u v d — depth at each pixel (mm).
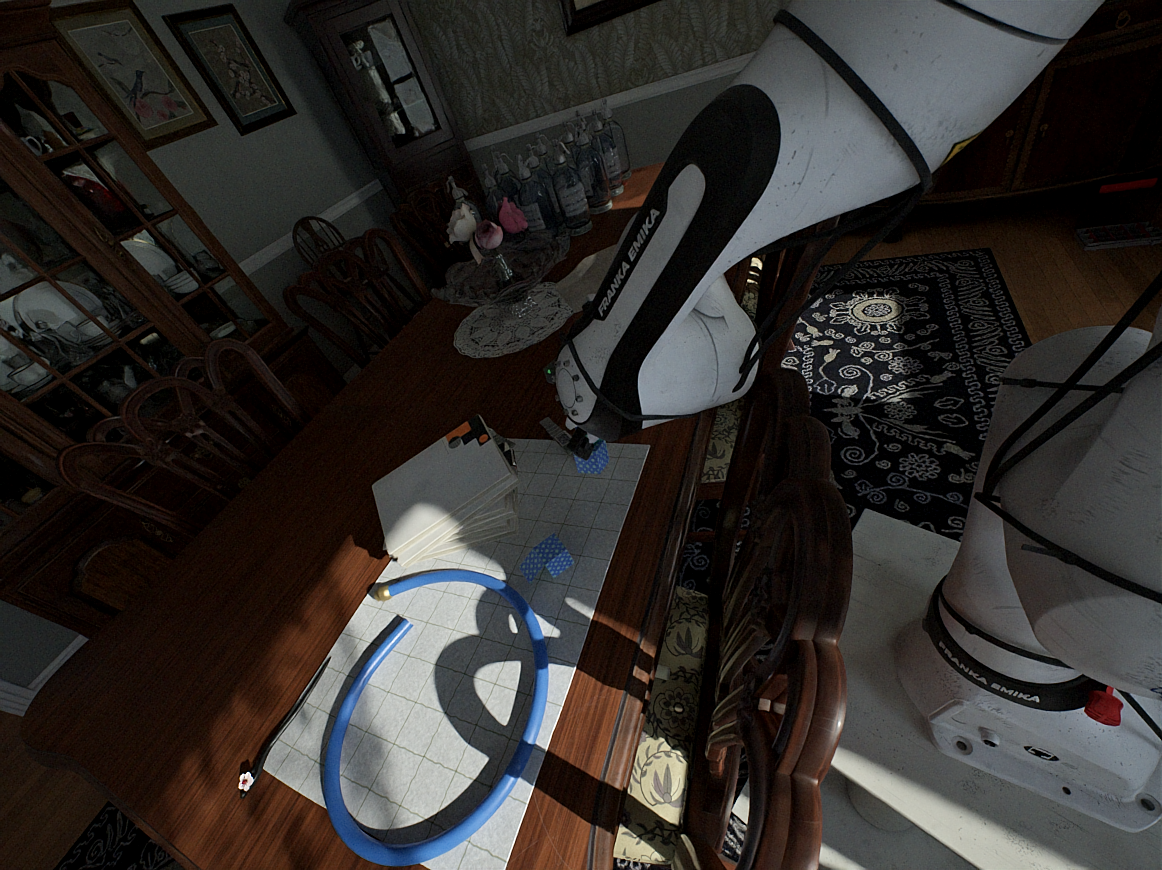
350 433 1148
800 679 307
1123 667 222
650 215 262
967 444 1490
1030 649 352
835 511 373
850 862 912
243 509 1050
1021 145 1972
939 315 1945
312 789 564
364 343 3037
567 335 351
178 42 2164
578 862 445
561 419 938
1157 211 2008
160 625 858
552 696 559
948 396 1643
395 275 3381
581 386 349
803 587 346
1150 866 382
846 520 365
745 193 219
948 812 441
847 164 209
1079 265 1916
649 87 2637
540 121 2966
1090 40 1703
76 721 754
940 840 430
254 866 525
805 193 220
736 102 211
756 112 207
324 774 555
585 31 2564
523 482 836
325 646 714
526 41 2689
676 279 259
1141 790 407
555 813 478
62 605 1586
